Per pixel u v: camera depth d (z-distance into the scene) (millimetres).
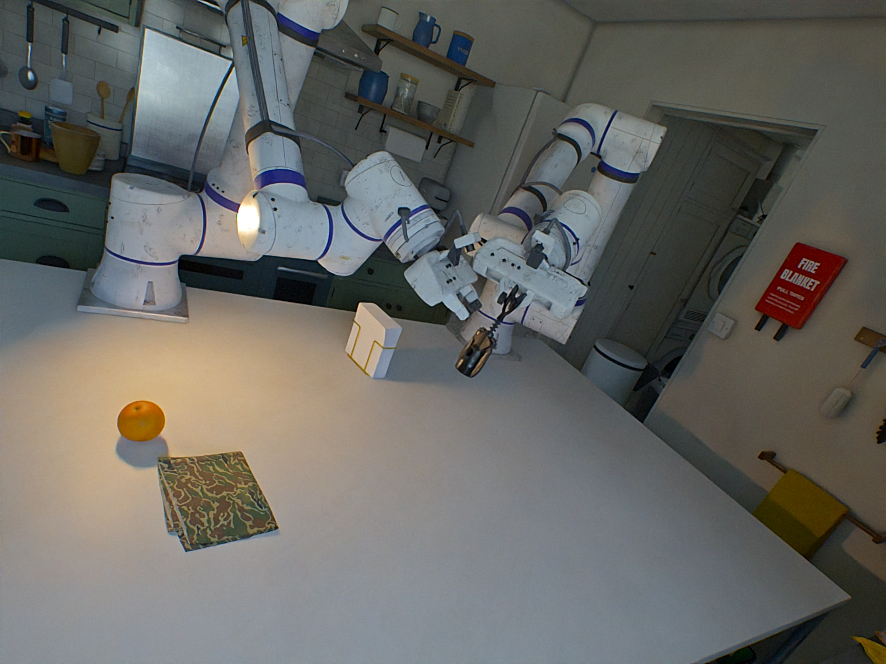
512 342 2030
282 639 641
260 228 774
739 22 2238
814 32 1973
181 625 613
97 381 954
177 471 814
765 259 2032
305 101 2544
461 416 1330
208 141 2406
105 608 601
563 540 1016
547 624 811
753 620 1001
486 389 1537
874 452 1673
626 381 3131
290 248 822
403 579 791
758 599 1069
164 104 2269
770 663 1306
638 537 1118
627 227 3097
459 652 712
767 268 2022
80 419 854
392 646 684
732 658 1889
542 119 2436
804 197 1937
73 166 1836
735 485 2032
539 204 1164
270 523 787
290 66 1087
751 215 4080
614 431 1592
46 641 550
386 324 1300
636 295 3490
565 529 1051
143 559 671
